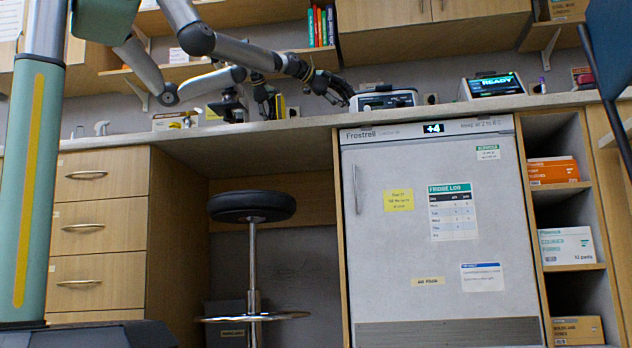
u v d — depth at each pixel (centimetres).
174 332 183.6
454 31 210.1
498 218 153.5
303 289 217.7
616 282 145.5
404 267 154.2
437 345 147.6
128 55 173.0
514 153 157.3
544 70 223.7
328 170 225.4
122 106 251.9
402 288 152.8
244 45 139.8
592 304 159.1
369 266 155.8
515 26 208.4
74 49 224.5
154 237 173.3
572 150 165.6
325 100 236.7
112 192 173.6
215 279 224.4
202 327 211.6
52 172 118.9
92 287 166.6
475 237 153.1
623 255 146.0
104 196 173.7
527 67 226.1
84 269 168.5
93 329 106.3
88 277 167.6
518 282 148.4
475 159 158.7
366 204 160.4
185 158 196.2
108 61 243.0
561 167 159.4
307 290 217.4
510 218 153.0
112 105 252.9
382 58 231.4
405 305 151.6
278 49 246.5
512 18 202.1
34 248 112.5
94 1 133.3
